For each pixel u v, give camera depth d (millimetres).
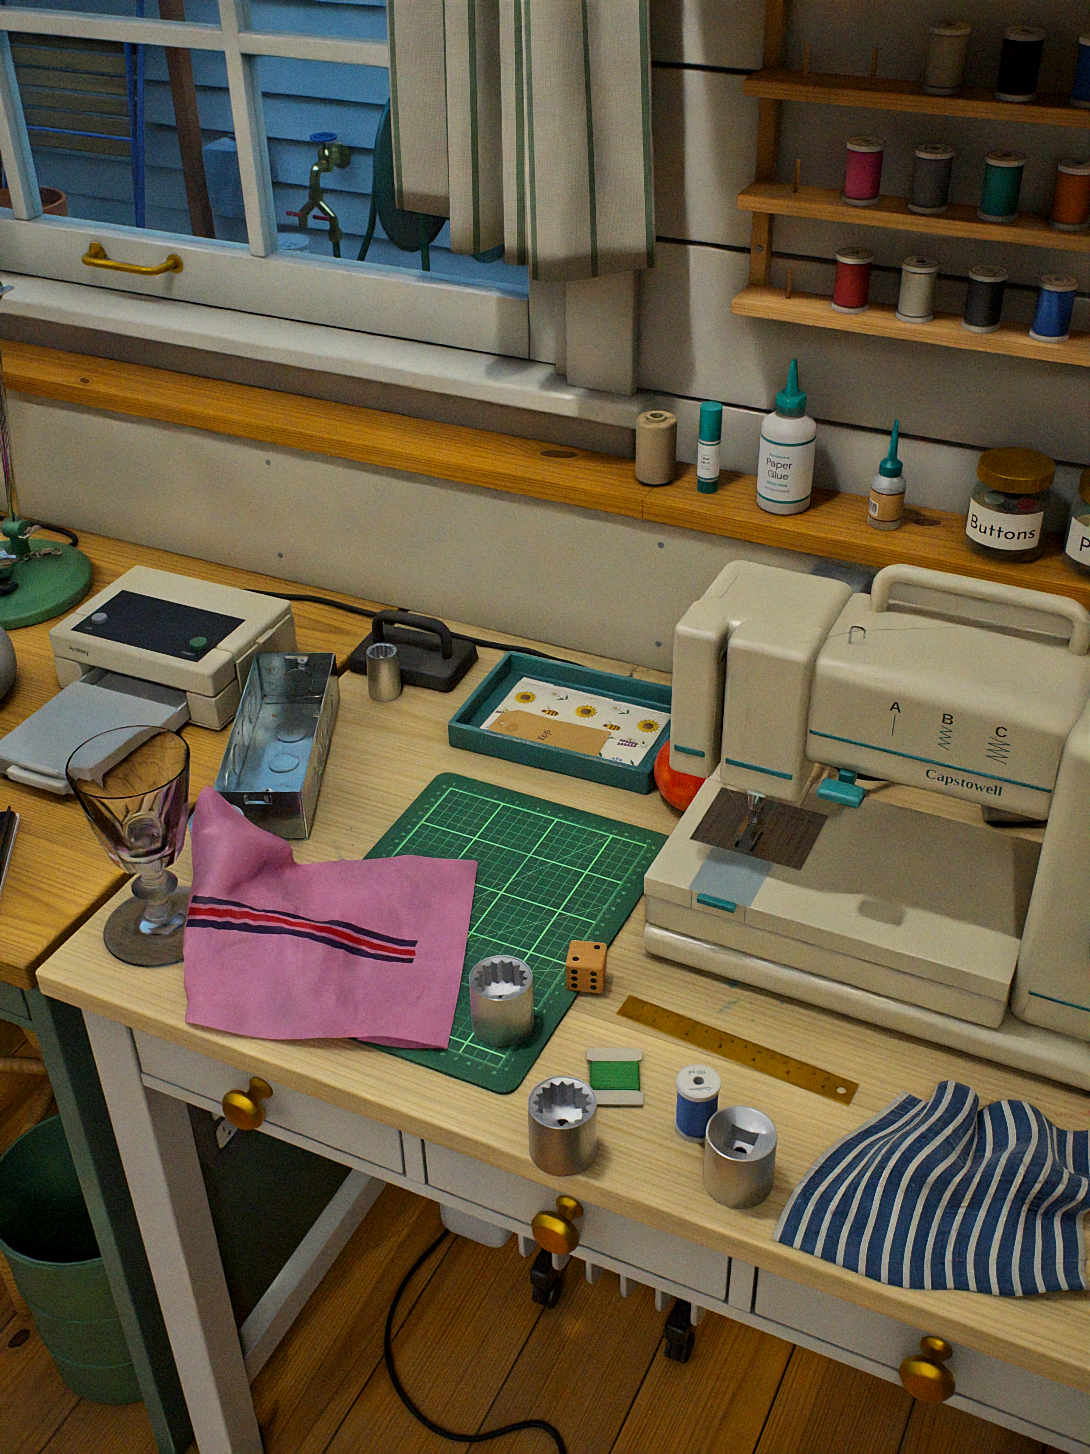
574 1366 1700
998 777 979
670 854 1139
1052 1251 946
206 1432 1530
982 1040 1056
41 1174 1668
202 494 1614
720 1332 1730
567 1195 1054
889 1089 1054
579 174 1213
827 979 1098
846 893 1101
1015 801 983
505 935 1179
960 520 1330
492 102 1261
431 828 1285
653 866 1128
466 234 1304
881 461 1298
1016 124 1156
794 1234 959
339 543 1567
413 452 1459
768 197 1209
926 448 1324
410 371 1472
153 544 1686
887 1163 974
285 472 1548
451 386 1460
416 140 1348
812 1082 1059
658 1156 1012
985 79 1149
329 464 1517
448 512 1484
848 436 1350
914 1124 1003
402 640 1495
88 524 1715
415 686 1462
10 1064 1868
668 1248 1036
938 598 1304
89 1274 1518
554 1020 1107
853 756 1020
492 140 1277
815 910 1087
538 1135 986
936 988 1055
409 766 1361
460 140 1258
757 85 1166
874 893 1100
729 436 1400
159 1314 1509
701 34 1222
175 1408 1585
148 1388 1547
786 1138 1022
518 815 1297
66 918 1209
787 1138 1022
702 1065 1017
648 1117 1038
